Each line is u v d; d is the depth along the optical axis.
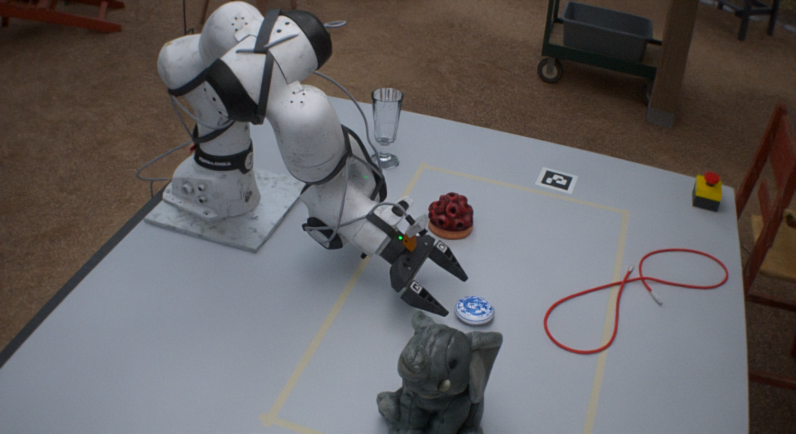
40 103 3.712
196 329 1.336
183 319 1.354
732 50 5.064
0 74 4.032
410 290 1.332
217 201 1.573
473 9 5.158
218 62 1.130
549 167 1.879
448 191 1.757
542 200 1.753
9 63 4.166
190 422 1.161
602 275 1.536
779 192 1.775
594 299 1.472
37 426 1.112
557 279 1.517
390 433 1.142
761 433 2.167
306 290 1.444
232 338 1.325
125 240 1.533
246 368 1.268
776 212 1.785
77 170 3.180
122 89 3.859
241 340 1.322
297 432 1.165
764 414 2.235
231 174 1.562
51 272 2.604
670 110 3.809
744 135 3.898
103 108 3.673
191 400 1.199
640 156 3.579
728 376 1.307
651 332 1.400
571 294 1.481
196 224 1.573
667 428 1.203
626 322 1.421
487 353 1.120
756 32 5.547
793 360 2.447
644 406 1.244
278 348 1.313
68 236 2.787
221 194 1.570
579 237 1.641
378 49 4.429
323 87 3.957
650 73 3.923
